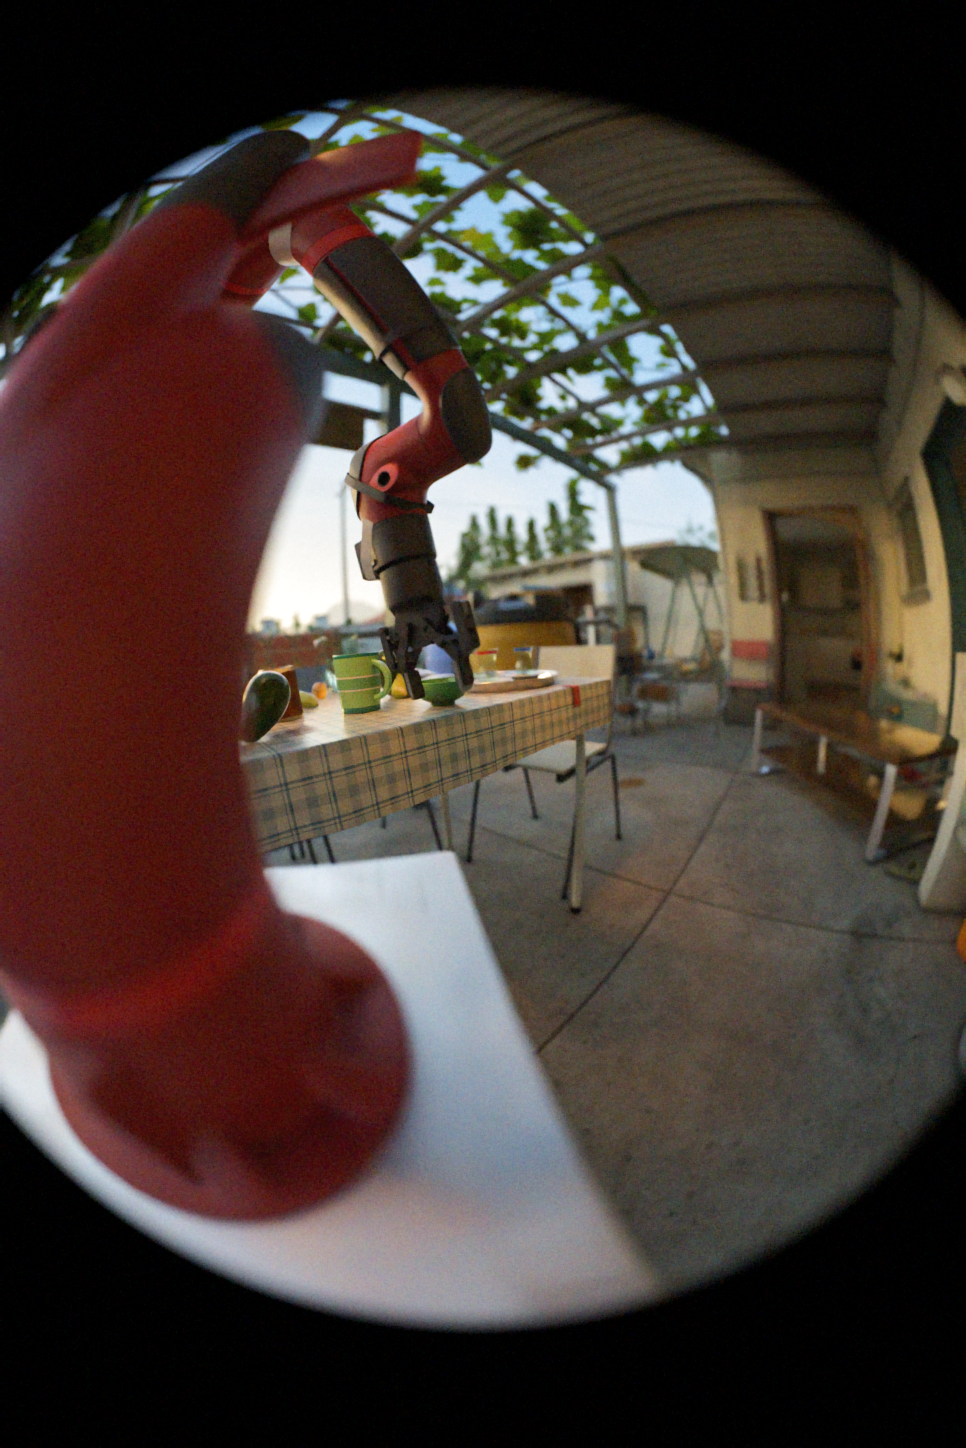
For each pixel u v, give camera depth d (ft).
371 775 1.652
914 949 1.337
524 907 3.808
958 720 1.575
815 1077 0.941
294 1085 0.251
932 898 1.585
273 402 0.272
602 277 3.156
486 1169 0.198
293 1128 0.211
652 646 22.575
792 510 7.726
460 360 0.942
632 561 22.389
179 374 0.174
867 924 2.025
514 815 6.173
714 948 2.651
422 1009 0.466
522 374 5.969
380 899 0.765
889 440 3.681
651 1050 1.801
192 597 0.232
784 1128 0.696
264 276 0.636
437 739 1.922
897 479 4.101
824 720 4.587
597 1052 1.901
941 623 3.484
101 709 0.168
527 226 2.277
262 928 0.319
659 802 6.009
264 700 1.566
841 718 4.545
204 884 0.244
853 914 2.259
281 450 0.307
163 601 0.207
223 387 0.213
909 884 2.118
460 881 0.830
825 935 2.210
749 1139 0.763
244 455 0.254
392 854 5.109
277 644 4.862
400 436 1.160
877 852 2.894
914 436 2.414
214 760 0.273
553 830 5.530
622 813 5.810
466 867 4.713
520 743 2.383
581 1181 0.166
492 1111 0.285
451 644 1.439
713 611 19.276
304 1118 0.230
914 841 2.617
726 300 2.714
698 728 10.510
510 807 6.503
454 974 0.544
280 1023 0.278
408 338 0.824
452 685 2.215
